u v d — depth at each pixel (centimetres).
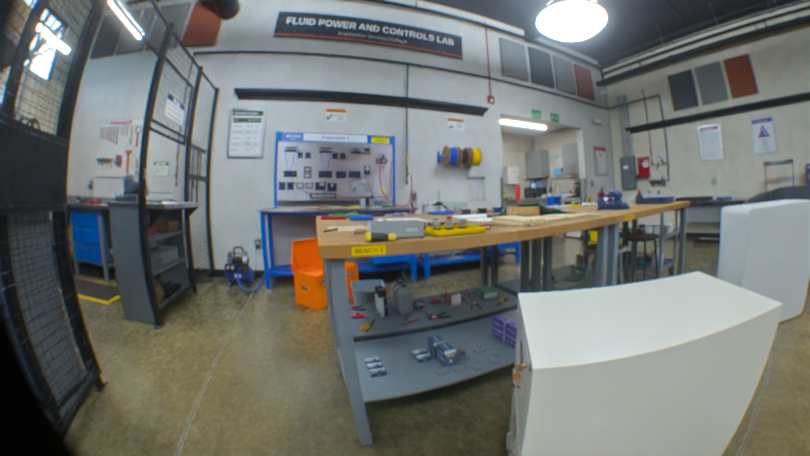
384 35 403.0
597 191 598.1
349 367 84.4
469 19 449.5
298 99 345.1
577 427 43.0
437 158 431.1
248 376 111.5
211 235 281.5
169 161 257.3
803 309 84.5
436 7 449.4
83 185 171.7
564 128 718.8
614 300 73.7
